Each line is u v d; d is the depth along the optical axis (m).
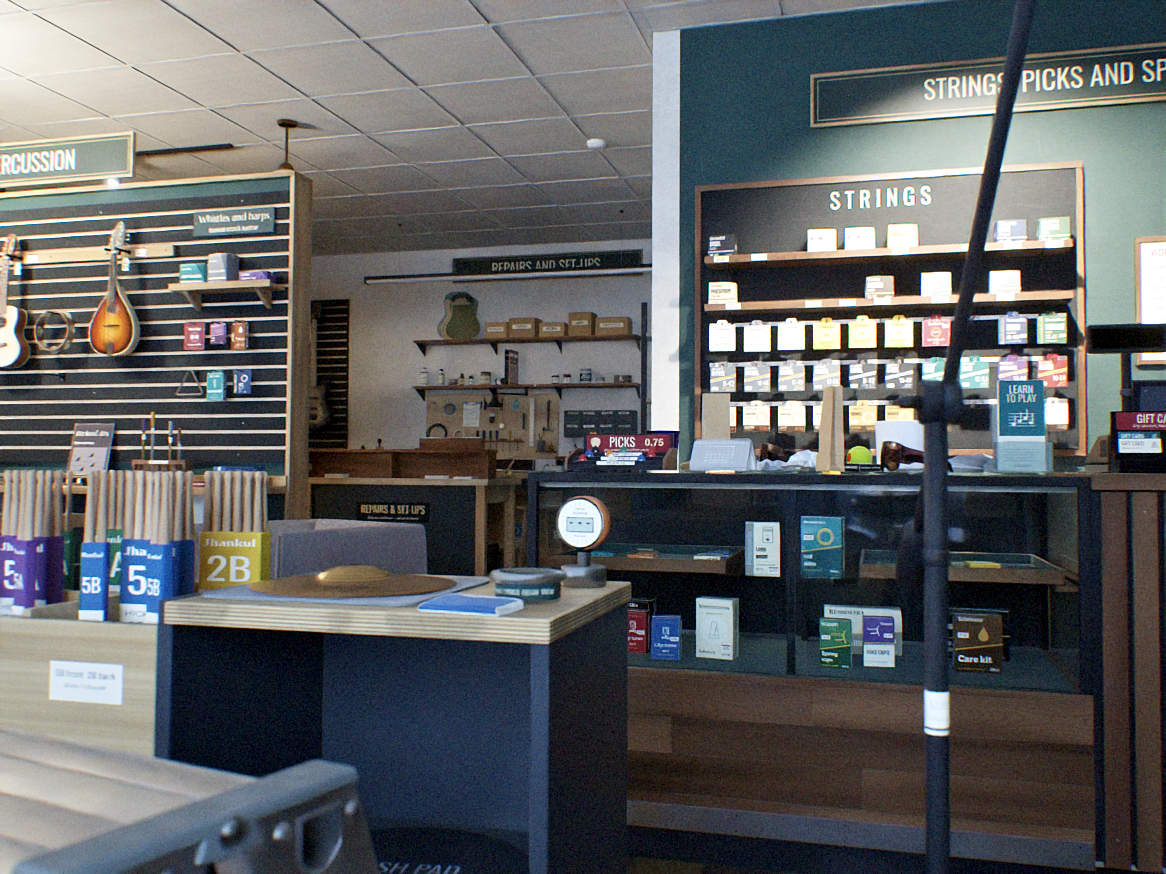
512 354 9.000
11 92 5.505
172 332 5.087
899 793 2.383
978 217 0.913
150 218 5.147
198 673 1.244
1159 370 4.089
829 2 4.380
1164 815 2.250
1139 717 2.255
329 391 9.608
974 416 4.242
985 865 2.376
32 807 0.611
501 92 5.456
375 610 1.122
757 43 4.557
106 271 5.203
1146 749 2.249
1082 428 4.127
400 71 5.174
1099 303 4.155
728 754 2.488
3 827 0.577
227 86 5.396
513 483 7.135
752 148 4.545
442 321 9.359
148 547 1.285
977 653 2.515
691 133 4.619
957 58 4.334
